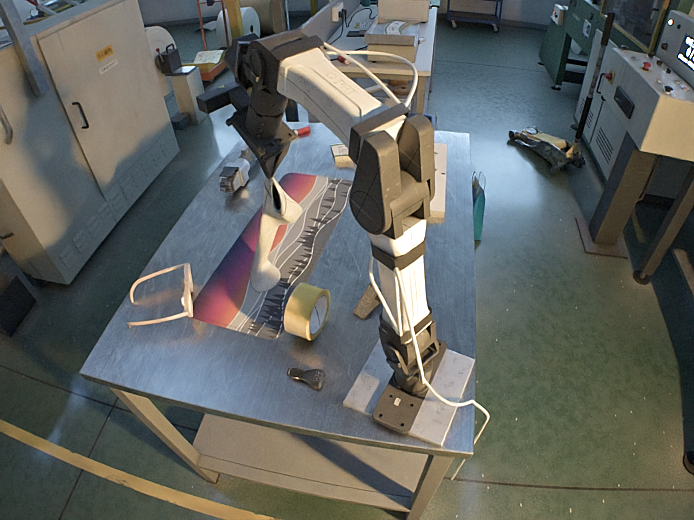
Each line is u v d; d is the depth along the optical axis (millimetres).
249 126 638
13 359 1729
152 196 2623
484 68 4076
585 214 2343
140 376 769
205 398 737
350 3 2715
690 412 1426
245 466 1209
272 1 1450
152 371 778
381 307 876
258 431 1292
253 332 839
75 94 1765
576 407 1511
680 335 1699
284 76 491
